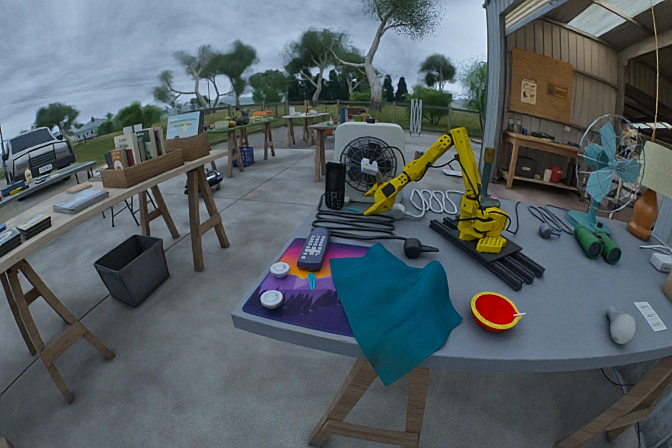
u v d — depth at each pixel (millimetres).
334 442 778
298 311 408
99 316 1298
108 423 718
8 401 563
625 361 210
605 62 2213
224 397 947
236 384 1012
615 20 1375
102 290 1529
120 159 1171
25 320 600
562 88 2831
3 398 558
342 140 752
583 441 410
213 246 2102
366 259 527
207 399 929
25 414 563
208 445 740
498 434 681
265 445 765
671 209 478
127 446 653
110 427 705
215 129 3815
